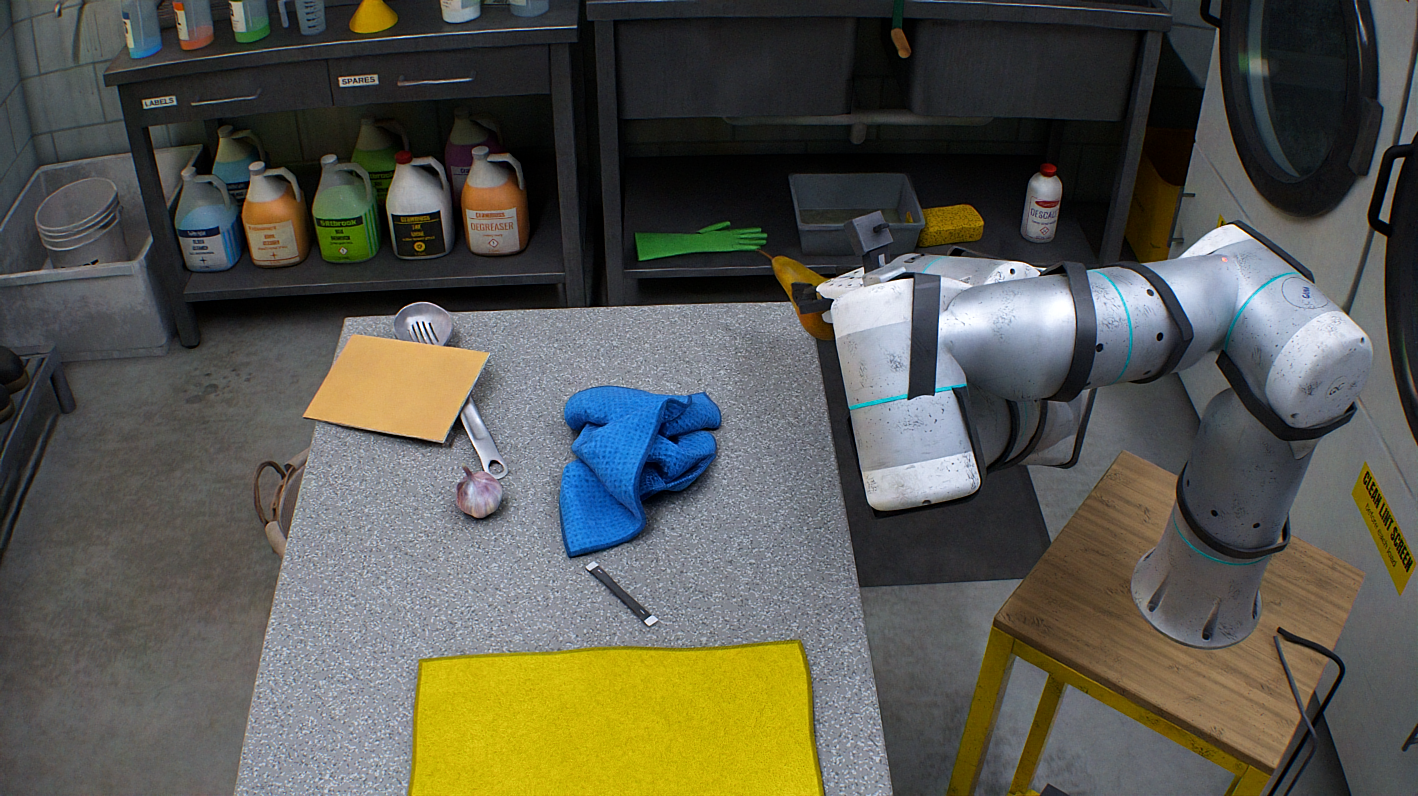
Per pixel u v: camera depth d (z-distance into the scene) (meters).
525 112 3.393
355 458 1.522
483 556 1.407
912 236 3.076
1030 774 1.986
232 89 2.634
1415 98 1.811
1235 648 1.316
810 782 1.189
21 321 2.982
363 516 1.449
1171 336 1.075
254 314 3.235
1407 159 1.813
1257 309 1.102
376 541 1.420
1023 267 1.267
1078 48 2.717
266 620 2.468
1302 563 1.408
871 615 2.509
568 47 2.657
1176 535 1.289
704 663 1.295
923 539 2.645
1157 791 2.186
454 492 1.481
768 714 1.250
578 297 3.104
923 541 2.641
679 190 3.333
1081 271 1.057
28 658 2.349
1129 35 2.694
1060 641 1.329
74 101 3.206
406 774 1.190
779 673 1.288
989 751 2.265
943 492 1.002
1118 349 1.054
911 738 2.289
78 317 2.995
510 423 1.572
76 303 2.965
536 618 1.342
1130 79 2.780
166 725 2.257
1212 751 1.245
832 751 1.221
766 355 1.676
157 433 2.882
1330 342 1.045
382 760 1.201
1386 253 1.925
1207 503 1.225
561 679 1.279
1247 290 1.116
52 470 2.778
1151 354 1.074
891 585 2.568
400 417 1.550
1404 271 1.882
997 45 2.709
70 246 3.006
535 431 1.562
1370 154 1.993
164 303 3.084
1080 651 1.318
